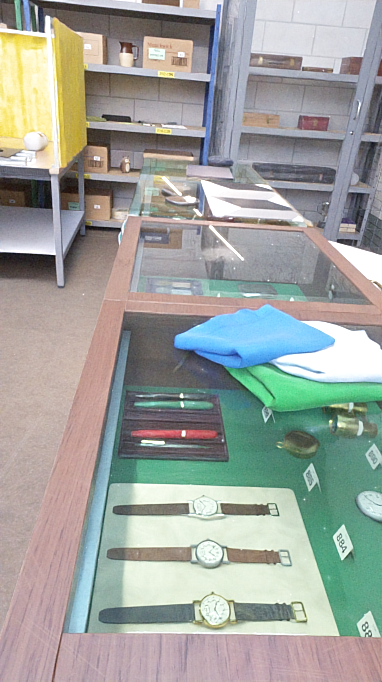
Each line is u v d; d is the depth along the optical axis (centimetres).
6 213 389.3
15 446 180.8
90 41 379.9
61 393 213.2
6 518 151.6
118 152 460.8
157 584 52.7
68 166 325.0
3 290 309.1
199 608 49.9
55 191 289.6
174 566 54.8
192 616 49.5
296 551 57.9
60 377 224.5
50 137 395.3
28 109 384.9
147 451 71.2
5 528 148.4
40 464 173.4
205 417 80.6
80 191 409.4
